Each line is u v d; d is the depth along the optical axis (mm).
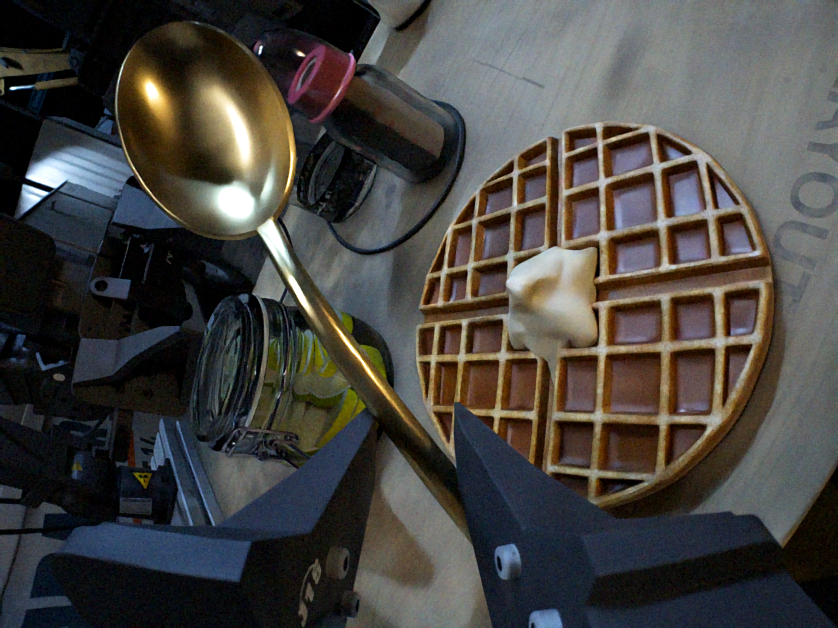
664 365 147
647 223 165
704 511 135
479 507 93
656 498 150
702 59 174
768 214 142
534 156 226
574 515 70
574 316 172
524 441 189
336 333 109
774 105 145
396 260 315
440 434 219
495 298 216
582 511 71
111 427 199
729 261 137
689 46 180
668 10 192
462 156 290
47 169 3060
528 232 217
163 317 226
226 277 2771
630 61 206
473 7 331
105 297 203
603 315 170
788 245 135
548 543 57
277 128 126
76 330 243
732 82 161
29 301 192
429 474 113
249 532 60
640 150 180
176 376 215
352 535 92
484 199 244
